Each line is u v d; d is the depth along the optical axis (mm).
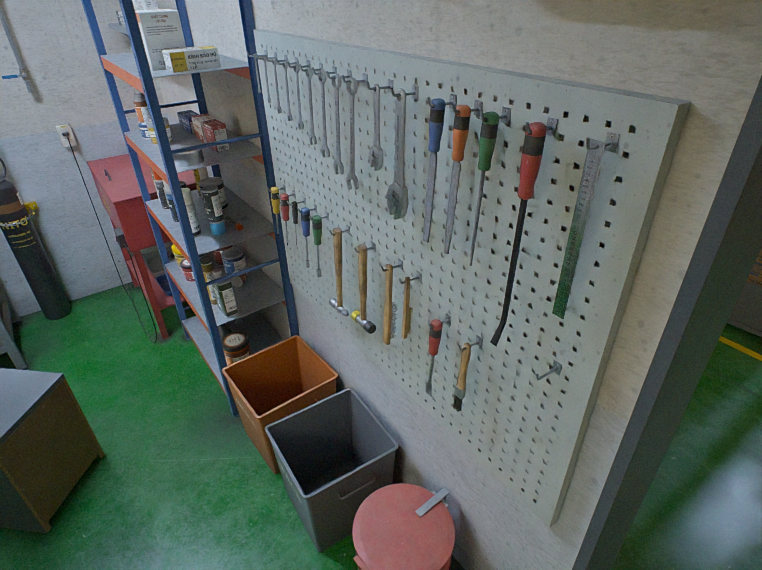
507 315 984
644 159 701
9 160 2719
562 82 776
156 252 3274
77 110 2802
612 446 977
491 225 1001
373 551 1423
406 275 1336
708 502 1940
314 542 1788
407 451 1804
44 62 2622
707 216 685
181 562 1784
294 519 1915
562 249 874
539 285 949
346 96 1280
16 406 1773
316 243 1626
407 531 1464
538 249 920
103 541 1856
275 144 1766
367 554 1418
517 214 933
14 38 2510
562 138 835
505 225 969
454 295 1186
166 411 2403
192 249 1863
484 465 1337
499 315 1075
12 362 2733
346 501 1714
